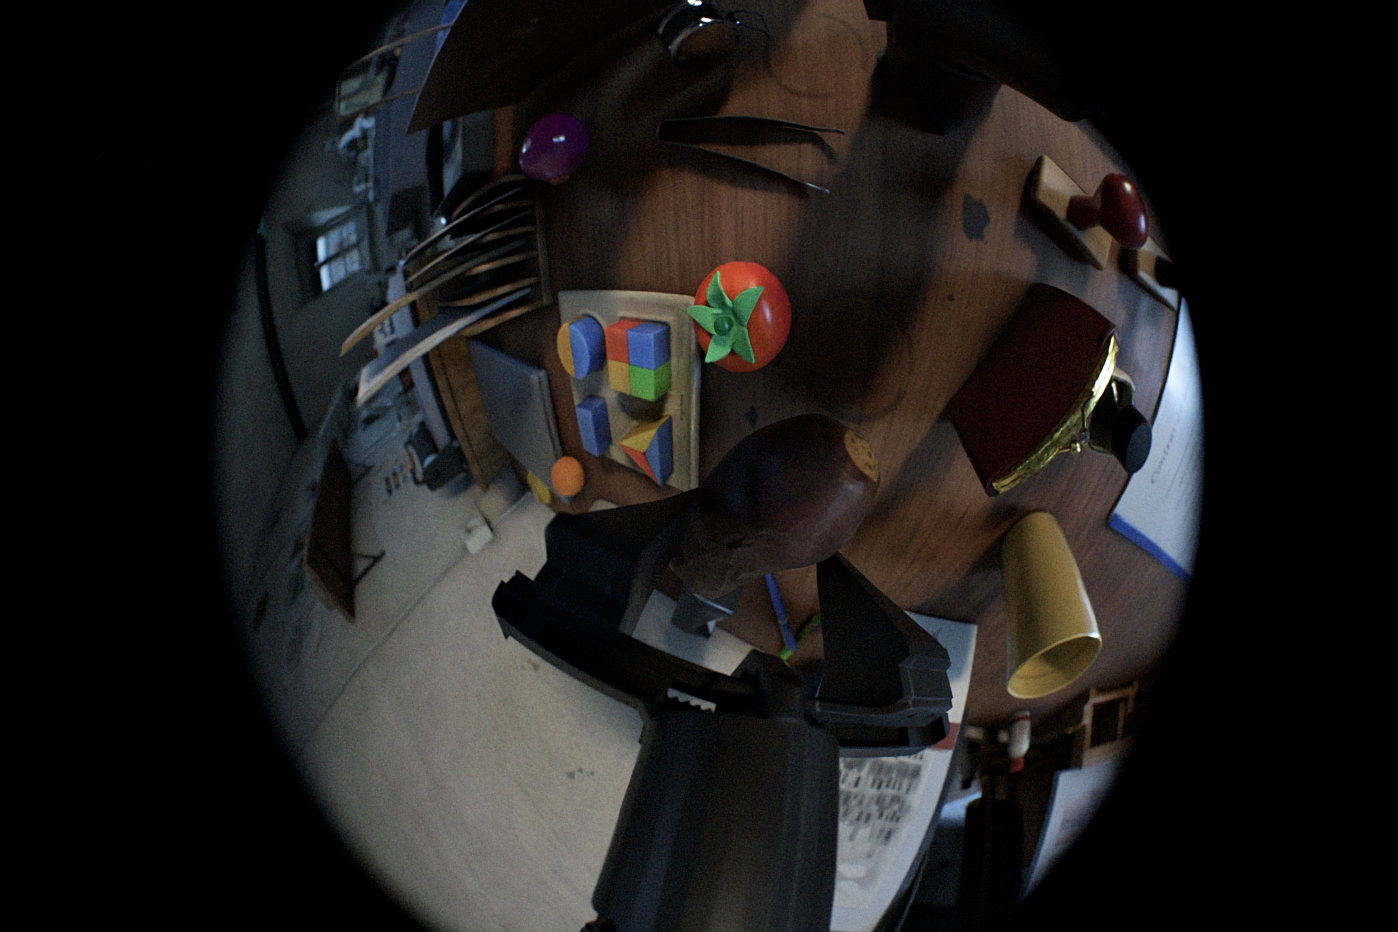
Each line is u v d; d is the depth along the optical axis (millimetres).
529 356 378
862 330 158
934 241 108
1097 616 81
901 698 61
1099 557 80
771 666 67
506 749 267
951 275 111
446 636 378
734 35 76
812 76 88
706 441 271
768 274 143
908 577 216
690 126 138
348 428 1047
